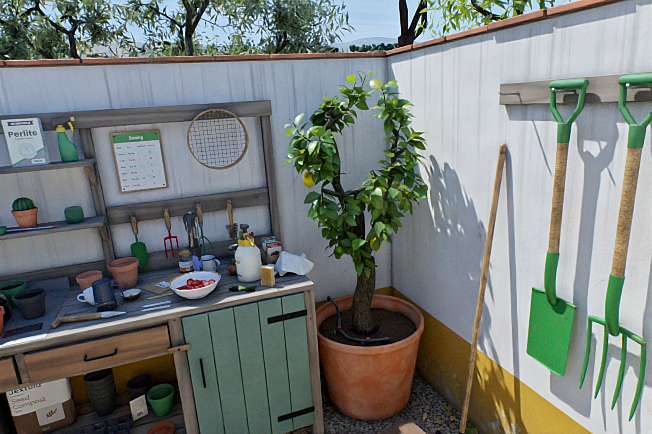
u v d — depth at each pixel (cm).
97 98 207.3
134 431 209.7
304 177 210.5
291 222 256.4
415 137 218.1
